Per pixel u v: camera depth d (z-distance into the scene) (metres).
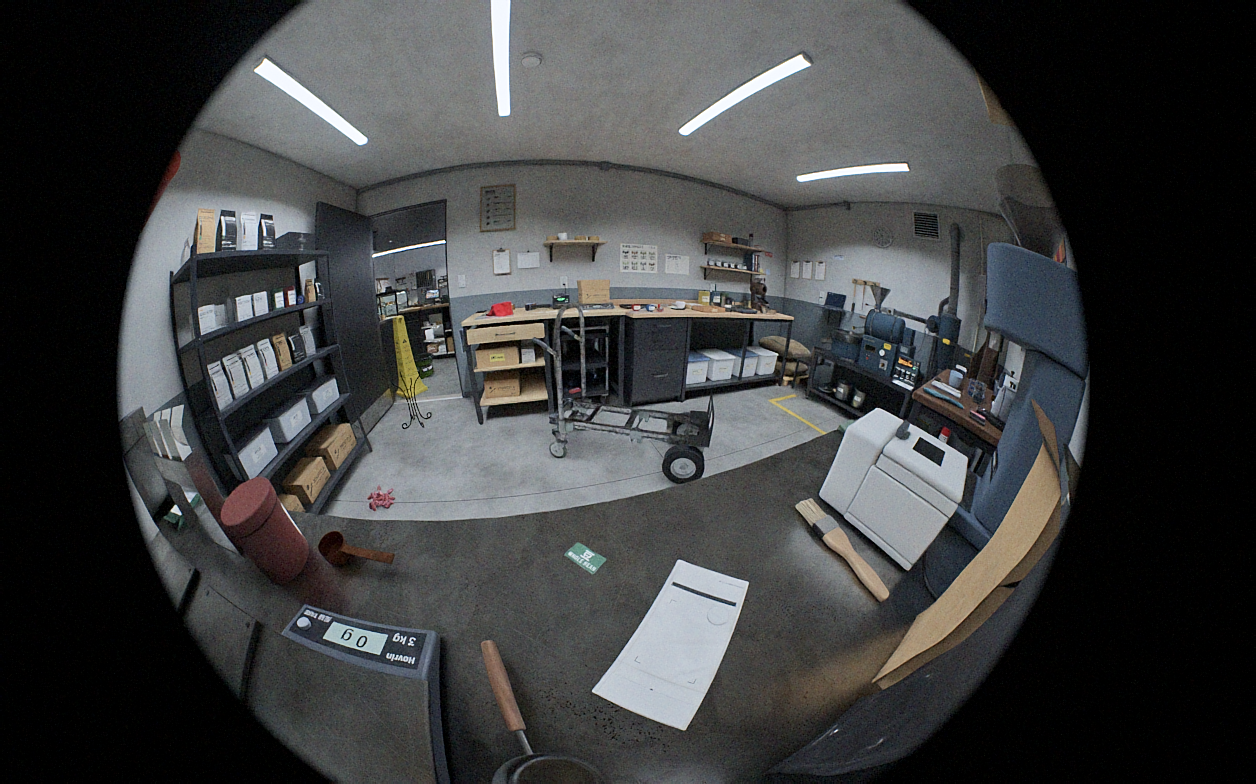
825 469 0.363
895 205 1.415
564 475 1.679
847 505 0.253
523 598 0.210
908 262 1.506
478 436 2.069
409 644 0.122
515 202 2.226
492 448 1.926
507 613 0.192
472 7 0.275
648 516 0.320
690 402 2.654
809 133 1.076
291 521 0.169
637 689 0.125
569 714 0.104
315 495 0.993
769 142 1.406
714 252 2.936
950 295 1.006
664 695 0.118
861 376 2.362
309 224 1.118
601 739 0.083
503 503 1.421
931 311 1.366
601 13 0.430
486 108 1.123
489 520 0.305
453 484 1.526
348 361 1.721
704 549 0.265
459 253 2.273
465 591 0.207
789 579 0.204
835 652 0.107
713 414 1.457
